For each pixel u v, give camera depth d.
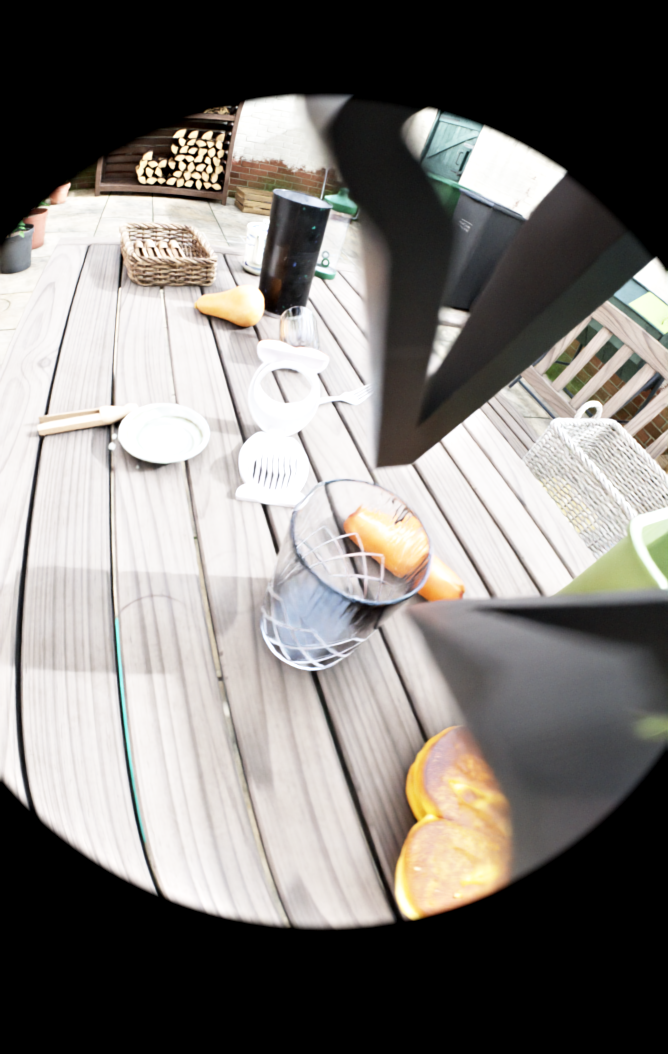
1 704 0.225
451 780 0.241
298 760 0.262
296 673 0.302
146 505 0.359
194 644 0.293
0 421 0.370
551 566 0.463
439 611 0.067
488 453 0.583
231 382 0.517
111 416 0.397
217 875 0.202
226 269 0.764
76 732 0.232
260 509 0.395
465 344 0.066
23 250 1.813
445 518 0.471
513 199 2.892
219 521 0.371
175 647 0.288
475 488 0.518
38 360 0.444
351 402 0.559
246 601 0.328
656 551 0.346
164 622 0.297
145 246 0.702
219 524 0.369
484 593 0.406
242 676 0.289
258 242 0.712
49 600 0.280
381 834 0.243
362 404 0.569
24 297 1.742
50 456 0.362
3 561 0.286
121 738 0.241
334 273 0.871
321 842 0.232
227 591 0.329
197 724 0.258
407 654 0.338
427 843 0.207
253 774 0.249
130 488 0.366
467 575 0.416
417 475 0.500
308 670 0.307
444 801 0.228
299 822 0.237
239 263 0.806
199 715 0.263
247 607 0.325
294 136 3.638
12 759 0.206
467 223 2.771
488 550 0.449
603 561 0.256
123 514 0.346
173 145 3.034
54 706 0.238
